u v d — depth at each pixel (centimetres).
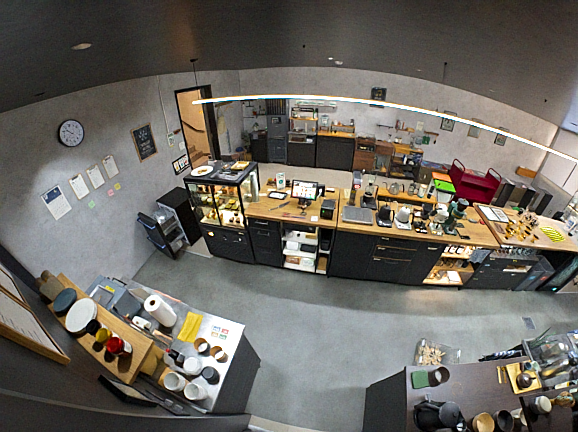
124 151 195.0
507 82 96.7
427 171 417.7
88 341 52.0
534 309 156.2
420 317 186.9
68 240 134.0
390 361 153.0
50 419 10.0
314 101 431.6
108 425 18.1
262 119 484.3
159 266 245.3
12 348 13.7
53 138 106.6
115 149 181.5
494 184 275.8
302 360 161.0
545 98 87.5
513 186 318.4
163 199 253.1
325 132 446.9
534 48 32.0
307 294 221.7
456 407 50.7
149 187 246.9
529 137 312.6
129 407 28.0
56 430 10.0
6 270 42.1
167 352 80.4
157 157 252.7
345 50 145.8
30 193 93.2
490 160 387.8
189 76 273.4
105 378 32.4
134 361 51.5
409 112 392.3
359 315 197.5
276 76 412.6
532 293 175.7
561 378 49.1
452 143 400.6
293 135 493.4
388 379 102.1
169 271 240.1
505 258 160.5
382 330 180.8
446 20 41.4
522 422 39.5
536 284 168.6
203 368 80.9
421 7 38.1
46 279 59.2
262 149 494.2
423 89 352.7
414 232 173.5
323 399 130.4
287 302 213.4
